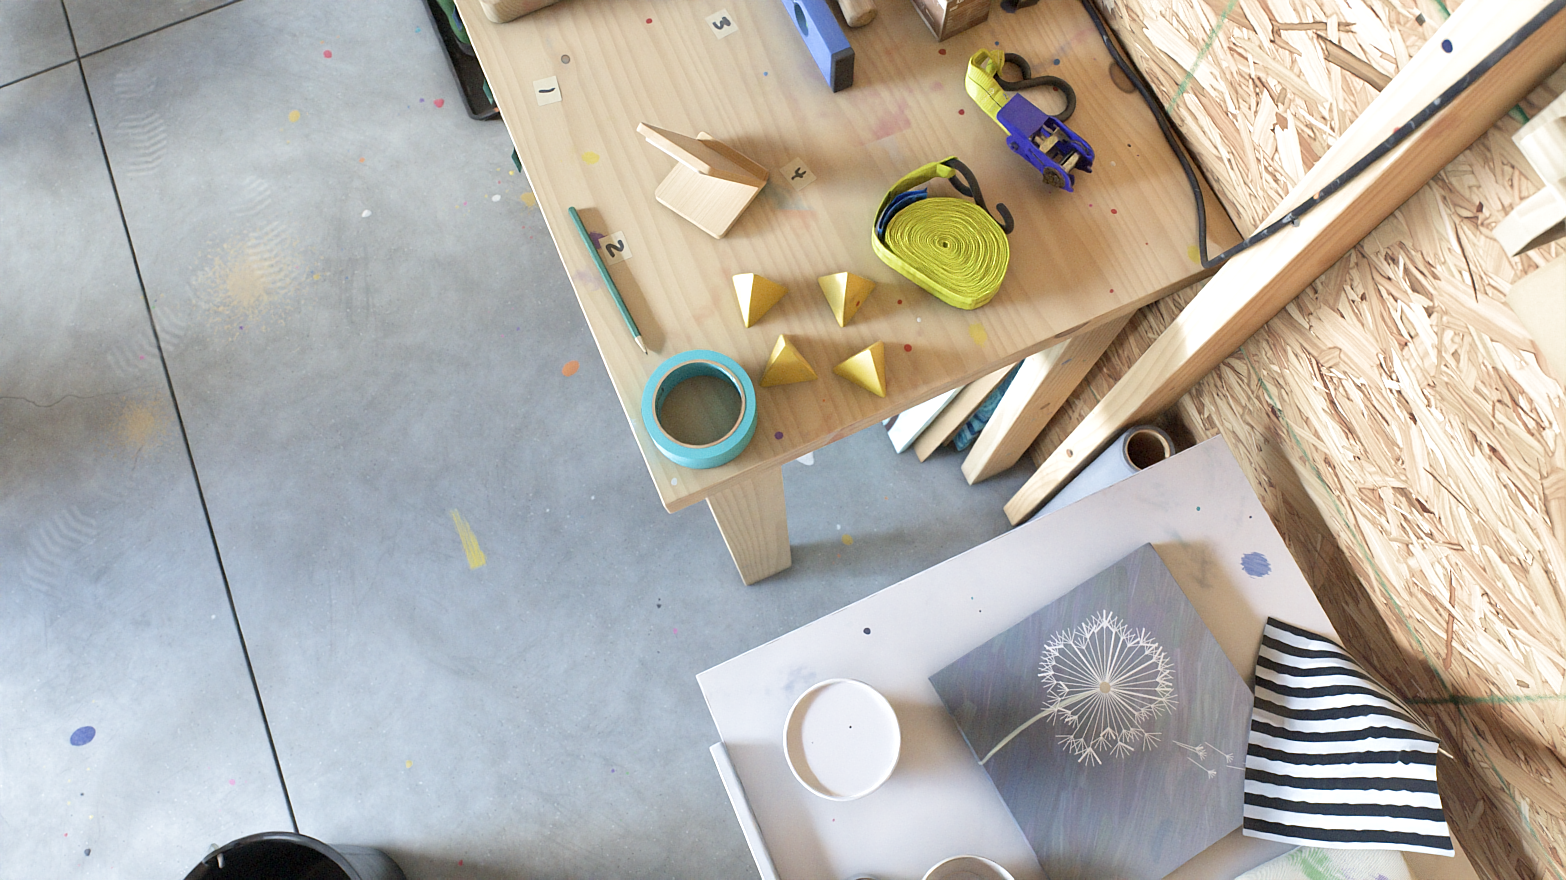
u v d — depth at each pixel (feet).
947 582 3.188
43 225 6.441
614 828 5.390
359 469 5.963
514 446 5.992
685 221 3.116
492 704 5.578
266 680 5.627
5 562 5.830
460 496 5.910
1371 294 2.648
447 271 6.316
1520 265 2.172
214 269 6.339
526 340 6.180
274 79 6.727
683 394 2.958
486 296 6.265
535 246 6.357
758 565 5.239
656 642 5.663
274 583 5.779
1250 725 2.999
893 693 3.095
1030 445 5.842
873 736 2.760
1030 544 3.219
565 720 5.550
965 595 3.176
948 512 5.851
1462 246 2.300
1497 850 3.113
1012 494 5.877
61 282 6.327
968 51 3.277
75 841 5.400
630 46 3.297
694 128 3.207
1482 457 2.507
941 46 3.283
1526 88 1.937
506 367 6.132
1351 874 2.859
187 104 6.680
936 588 3.184
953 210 3.024
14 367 6.170
